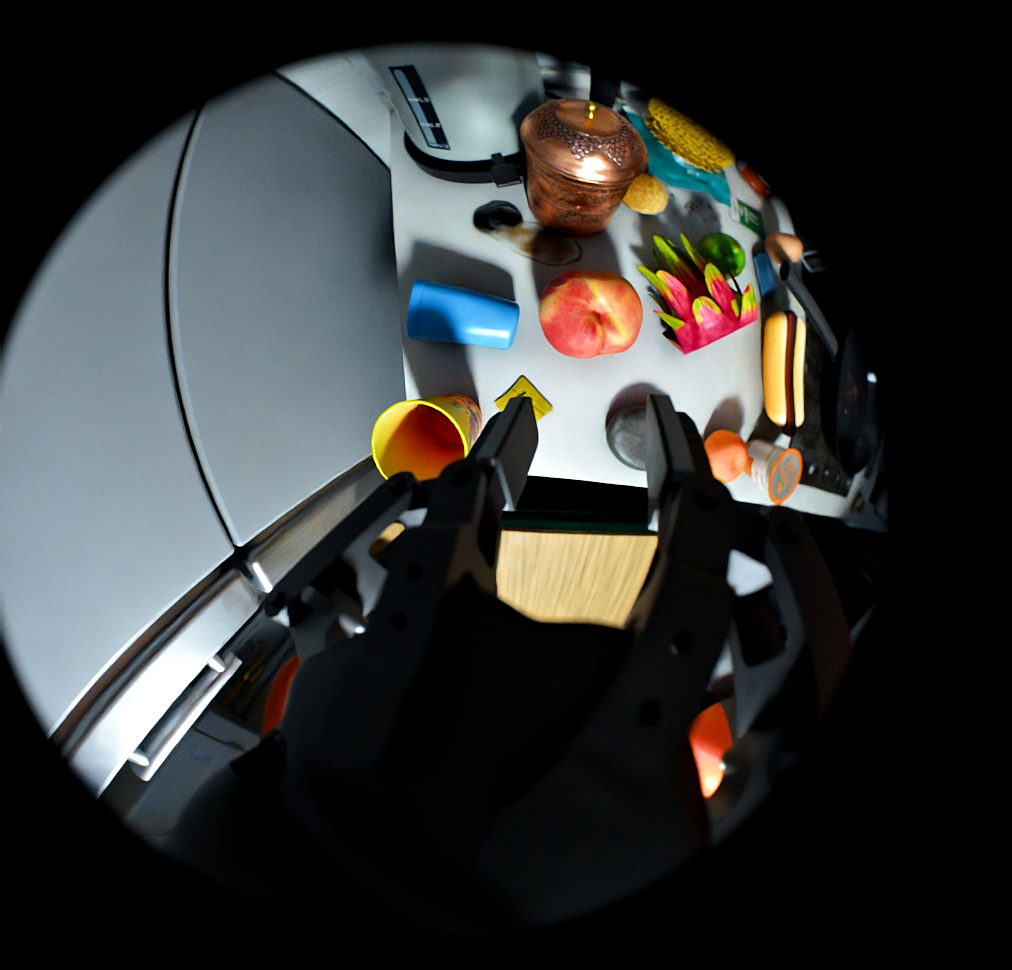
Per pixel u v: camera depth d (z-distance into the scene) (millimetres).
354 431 310
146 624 87
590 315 141
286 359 190
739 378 142
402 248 211
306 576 60
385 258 292
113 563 72
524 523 497
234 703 662
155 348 82
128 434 80
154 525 101
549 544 463
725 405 165
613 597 468
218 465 147
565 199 98
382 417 189
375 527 65
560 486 1147
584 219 116
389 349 359
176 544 117
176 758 233
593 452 259
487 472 67
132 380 74
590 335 150
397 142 122
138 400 82
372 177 193
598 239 145
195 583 130
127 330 60
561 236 157
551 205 115
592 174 60
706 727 141
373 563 68
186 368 108
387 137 143
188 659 112
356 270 243
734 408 160
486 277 207
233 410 152
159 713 73
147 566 95
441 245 200
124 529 81
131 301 54
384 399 369
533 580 517
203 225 69
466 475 62
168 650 98
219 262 97
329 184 143
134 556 86
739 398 152
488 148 93
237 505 167
